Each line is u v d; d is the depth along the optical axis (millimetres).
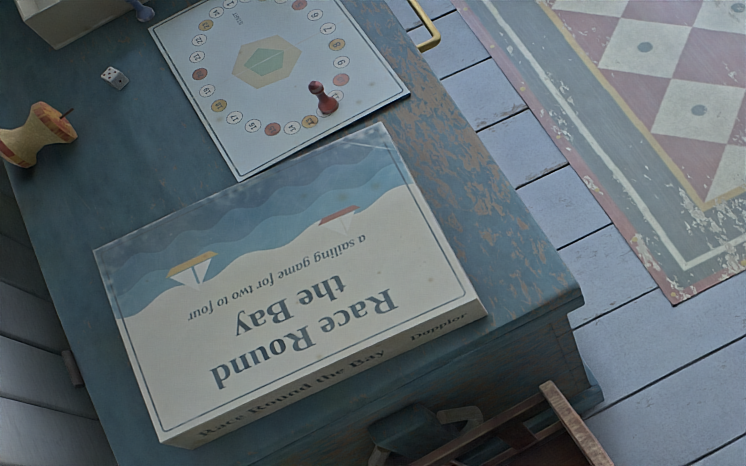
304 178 547
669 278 1059
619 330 1042
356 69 613
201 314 519
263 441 534
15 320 637
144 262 531
